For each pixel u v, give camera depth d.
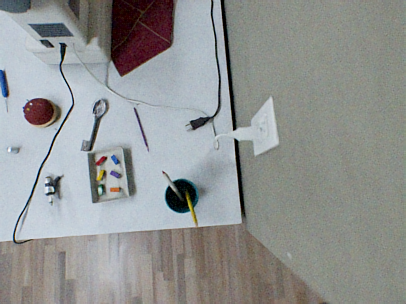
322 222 0.208
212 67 0.590
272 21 0.294
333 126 0.182
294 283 1.211
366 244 0.154
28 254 1.233
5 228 0.530
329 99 0.184
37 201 0.539
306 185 0.233
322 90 0.193
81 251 1.235
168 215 0.535
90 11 0.519
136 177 0.548
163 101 0.576
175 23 0.608
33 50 0.513
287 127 0.270
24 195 0.541
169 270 1.221
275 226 0.338
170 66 0.590
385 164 0.134
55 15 0.413
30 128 0.566
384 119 0.133
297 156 0.249
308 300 1.199
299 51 0.228
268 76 0.323
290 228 0.283
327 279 0.206
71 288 1.208
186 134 0.563
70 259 1.229
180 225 0.531
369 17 0.139
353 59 0.154
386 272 0.139
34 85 0.582
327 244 0.202
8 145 0.559
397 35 0.121
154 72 0.588
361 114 0.151
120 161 0.550
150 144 0.560
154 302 1.198
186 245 1.240
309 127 0.219
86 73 0.587
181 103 0.575
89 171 0.530
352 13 0.152
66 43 0.493
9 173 0.549
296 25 0.231
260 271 1.220
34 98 0.546
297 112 0.242
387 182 0.134
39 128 0.566
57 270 1.221
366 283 0.157
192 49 0.597
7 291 1.205
